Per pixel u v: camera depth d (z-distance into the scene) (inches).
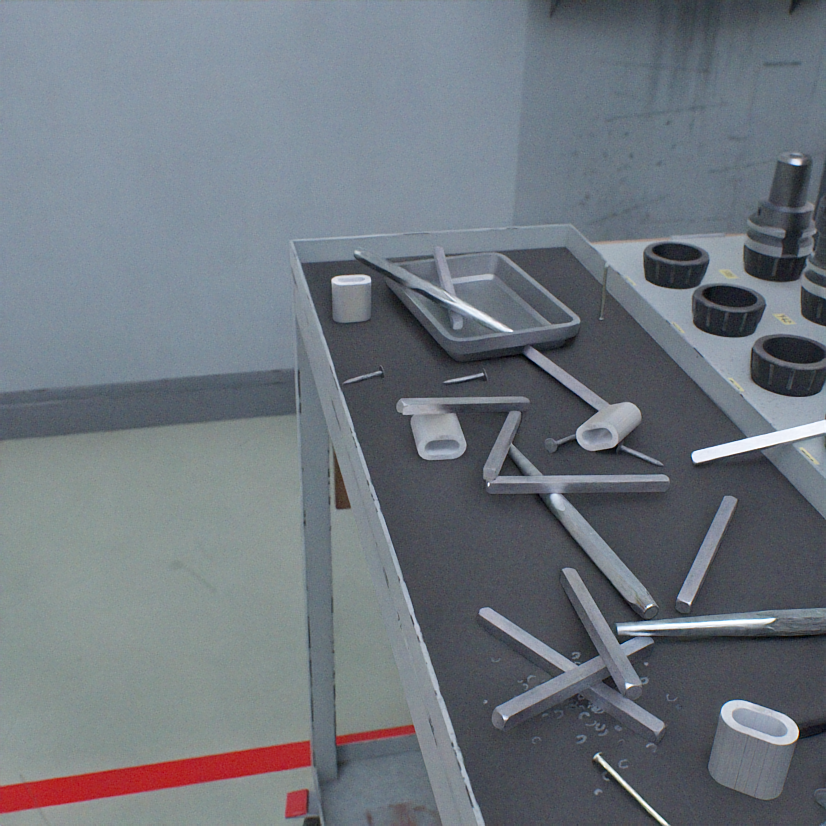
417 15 80.33
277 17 78.22
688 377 31.65
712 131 90.52
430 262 36.90
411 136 85.02
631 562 23.68
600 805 17.80
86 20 75.51
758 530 24.84
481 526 24.78
